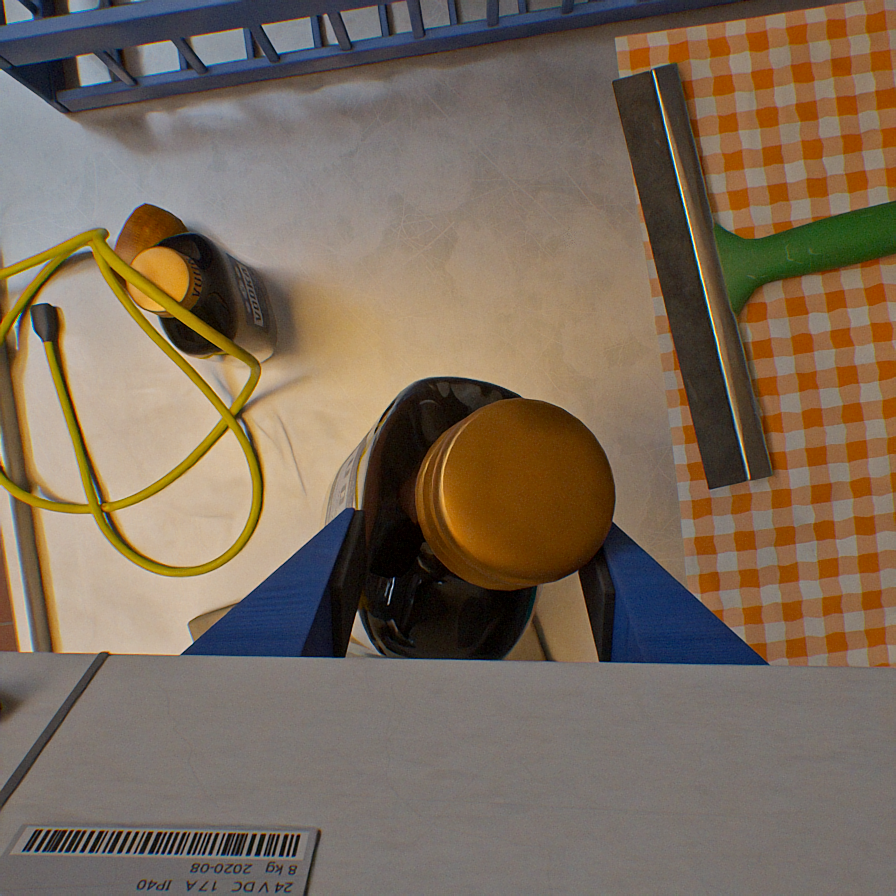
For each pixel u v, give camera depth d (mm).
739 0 529
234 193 550
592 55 537
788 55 530
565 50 538
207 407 554
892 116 528
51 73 534
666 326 538
